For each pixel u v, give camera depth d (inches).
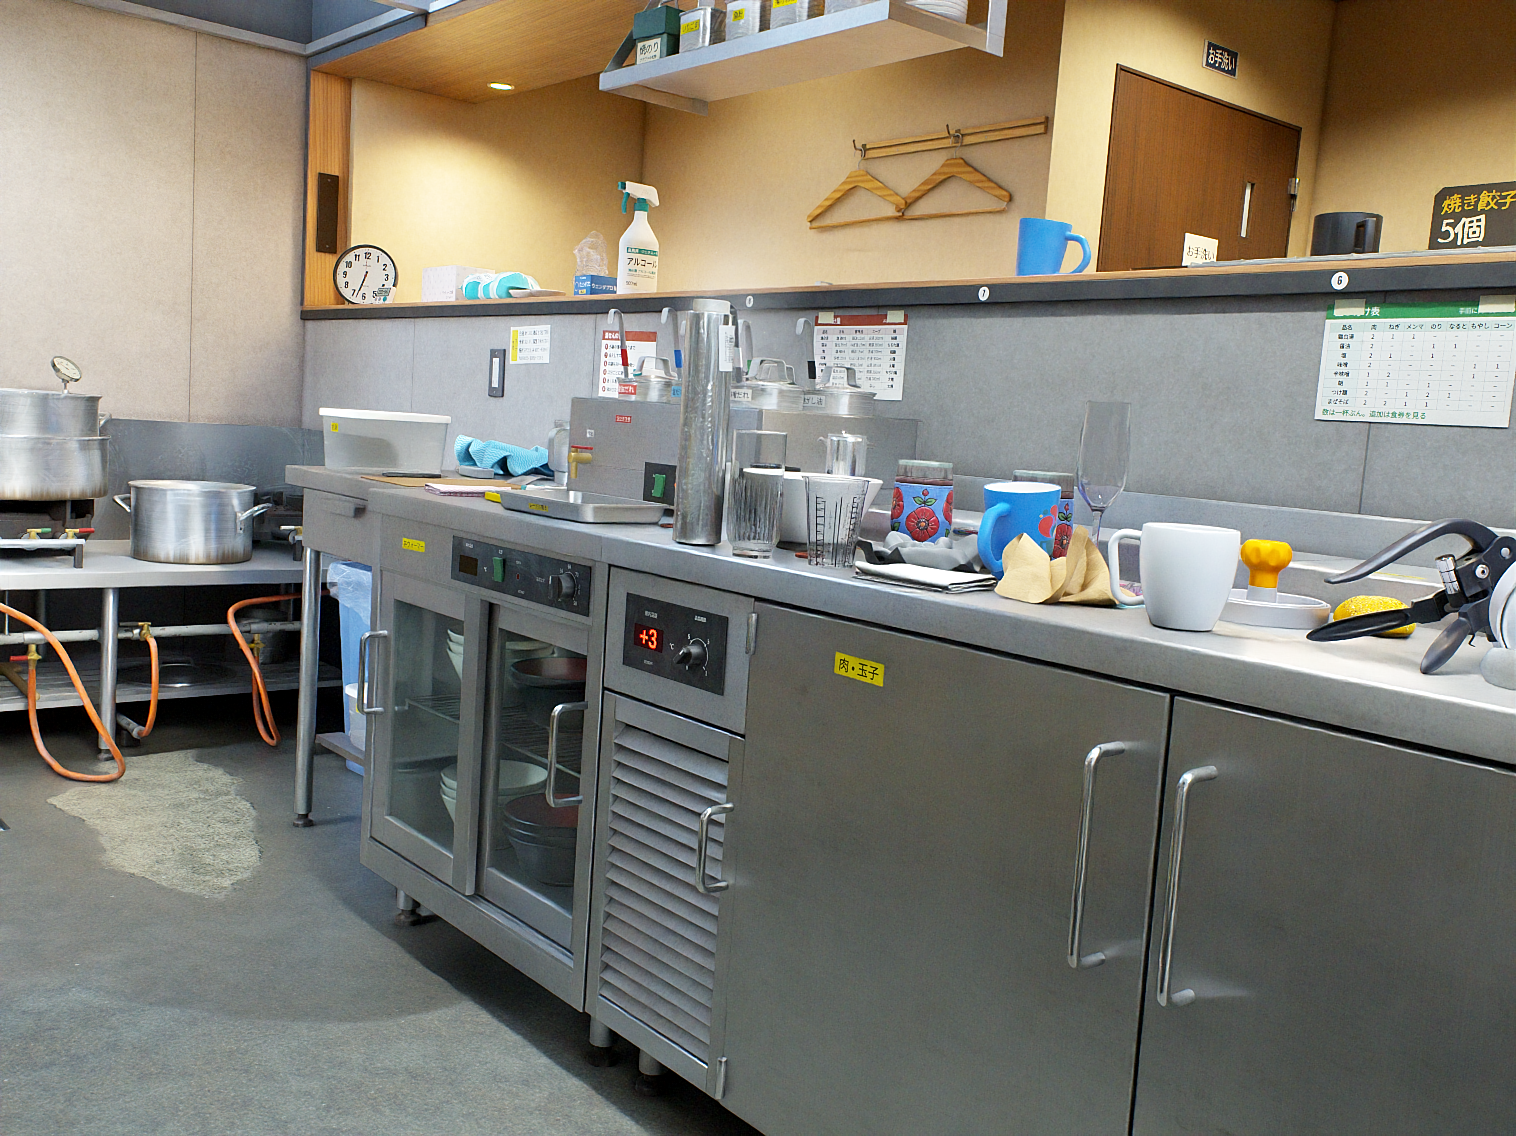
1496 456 66.16
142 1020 83.61
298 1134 72.03
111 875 107.26
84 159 157.25
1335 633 50.95
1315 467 72.96
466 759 88.66
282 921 100.19
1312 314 72.99
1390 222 170.99
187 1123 72.46
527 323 133.84
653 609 72.32
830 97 171.00
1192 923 48.05
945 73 156.55
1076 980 51.85
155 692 138.55
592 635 76.92
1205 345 77.78
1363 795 43.38
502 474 126.12
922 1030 57.91
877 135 164.88
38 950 92.73
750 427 83.19
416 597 93.73
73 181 156.81
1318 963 44.60
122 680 149.29
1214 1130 47.57
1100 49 148.33
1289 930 45.33
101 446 143.44
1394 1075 42.83
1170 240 160.27
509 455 124.56
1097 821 51.00
